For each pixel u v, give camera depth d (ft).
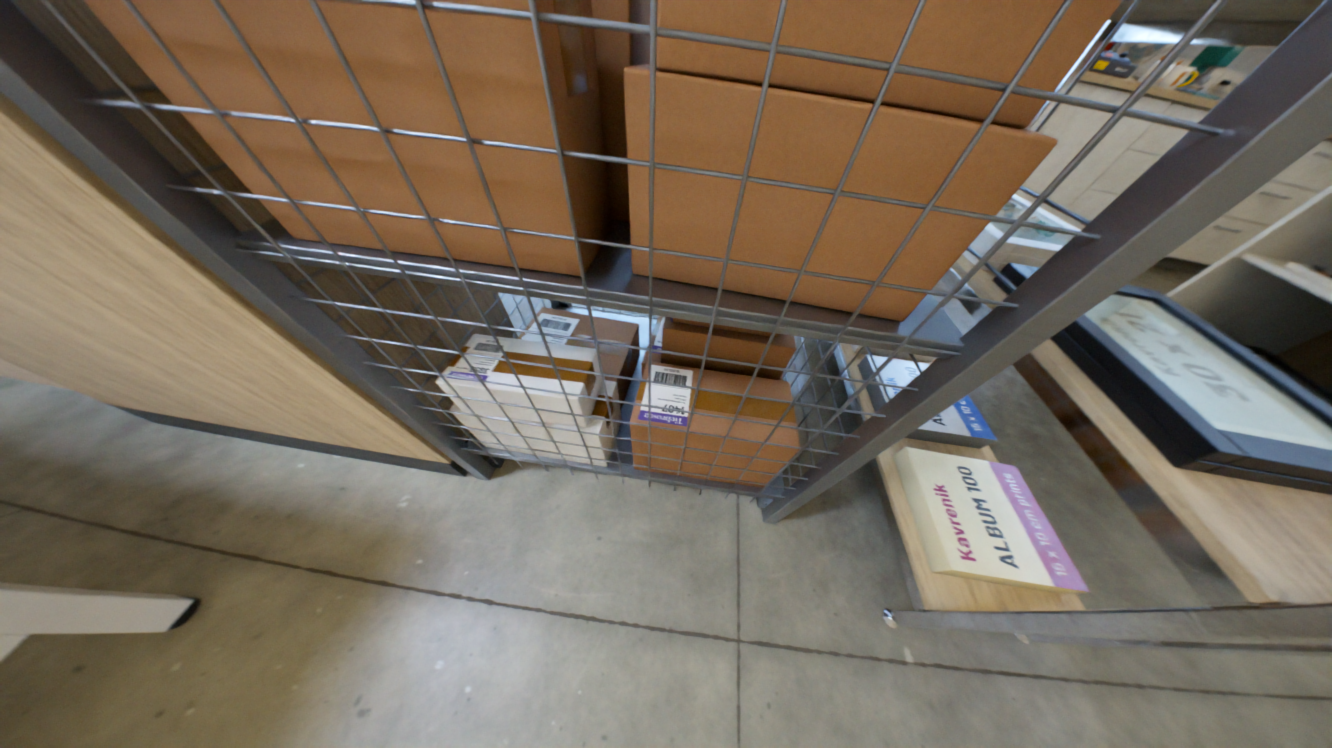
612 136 0.917
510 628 1.749
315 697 1.482
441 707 1.514
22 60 0.502
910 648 1.858
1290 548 0.779
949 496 1.919
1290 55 0.368
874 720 1.633
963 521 1.818
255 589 1.728
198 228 0.764
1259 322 3.747
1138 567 2.298
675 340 1.786
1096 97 4.856
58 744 1.255
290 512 2.011
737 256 0.795
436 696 1.537
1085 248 0.583
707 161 0.640
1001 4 0.443
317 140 0.642
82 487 1.949
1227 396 1.060
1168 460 0.943
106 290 0.989
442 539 2.008
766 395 1.712
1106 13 0.434
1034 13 0.445
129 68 0.691
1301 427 0.988
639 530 2.169
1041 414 3.315
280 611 1.679
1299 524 0.832
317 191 0.734
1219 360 1.220
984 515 1.855
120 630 1.365
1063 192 5.954
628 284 0.861
